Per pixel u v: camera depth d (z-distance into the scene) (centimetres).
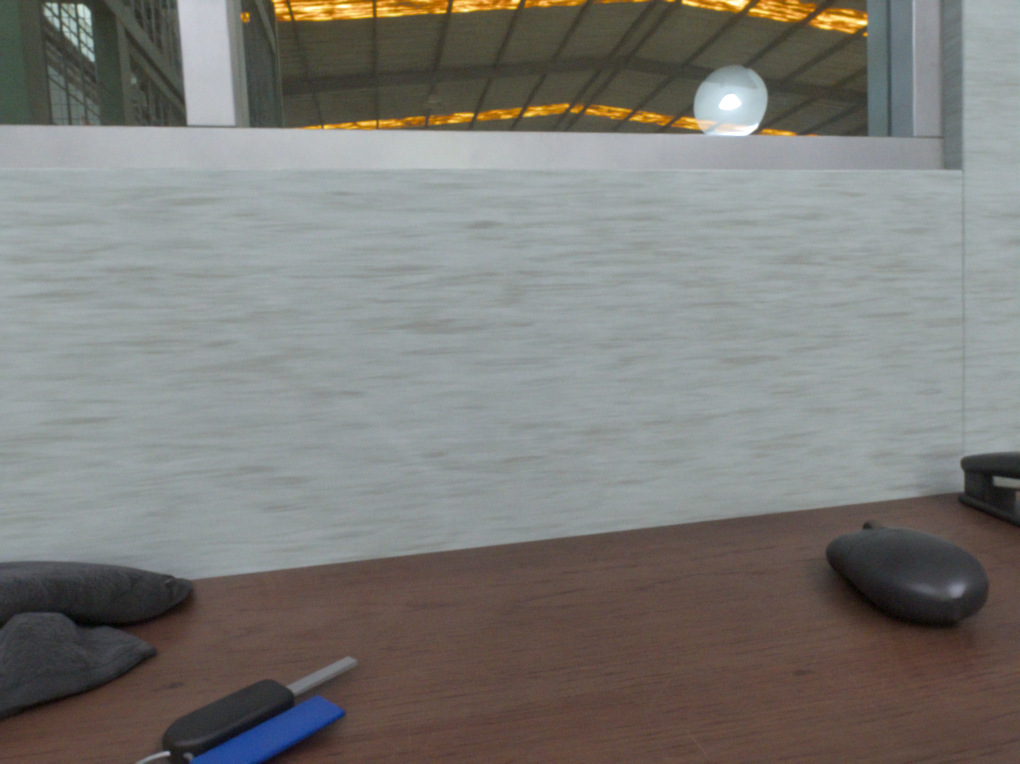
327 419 49.9
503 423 52.7
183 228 47.0
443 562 49.1
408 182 50.0
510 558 49.3
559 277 52.9
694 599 40.2
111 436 46.9
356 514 50.7
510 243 51.9
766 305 56.8
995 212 61.0
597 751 26.1
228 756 25.5
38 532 46.3
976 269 60.9
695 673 31.6
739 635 35.2
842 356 58.6
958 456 61.8
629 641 35.2
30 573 34.9
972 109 59.8
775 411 57.6
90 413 46.5
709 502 56.8
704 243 55.2
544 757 25.9
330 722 27.7
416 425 51.3
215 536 48.7
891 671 30.9
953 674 30.3
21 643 32.1
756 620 36.9
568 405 53.7
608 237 53.5
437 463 51.8
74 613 36.3
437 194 50.5
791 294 57.2
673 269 54.8
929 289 60.0
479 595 42.5
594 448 54.4
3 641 32.2
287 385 49.1
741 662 32.4
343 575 47.4
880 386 59.6
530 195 52.0
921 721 26.9
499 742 27.0
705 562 46.4
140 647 35.7
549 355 53.1
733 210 55.6
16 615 33.2
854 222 58.0
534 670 32.6
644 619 37.8
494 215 51.5
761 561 46.0
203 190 47.1
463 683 31.7
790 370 57.6
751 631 35.6
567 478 54.0
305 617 40.4
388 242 50.0
